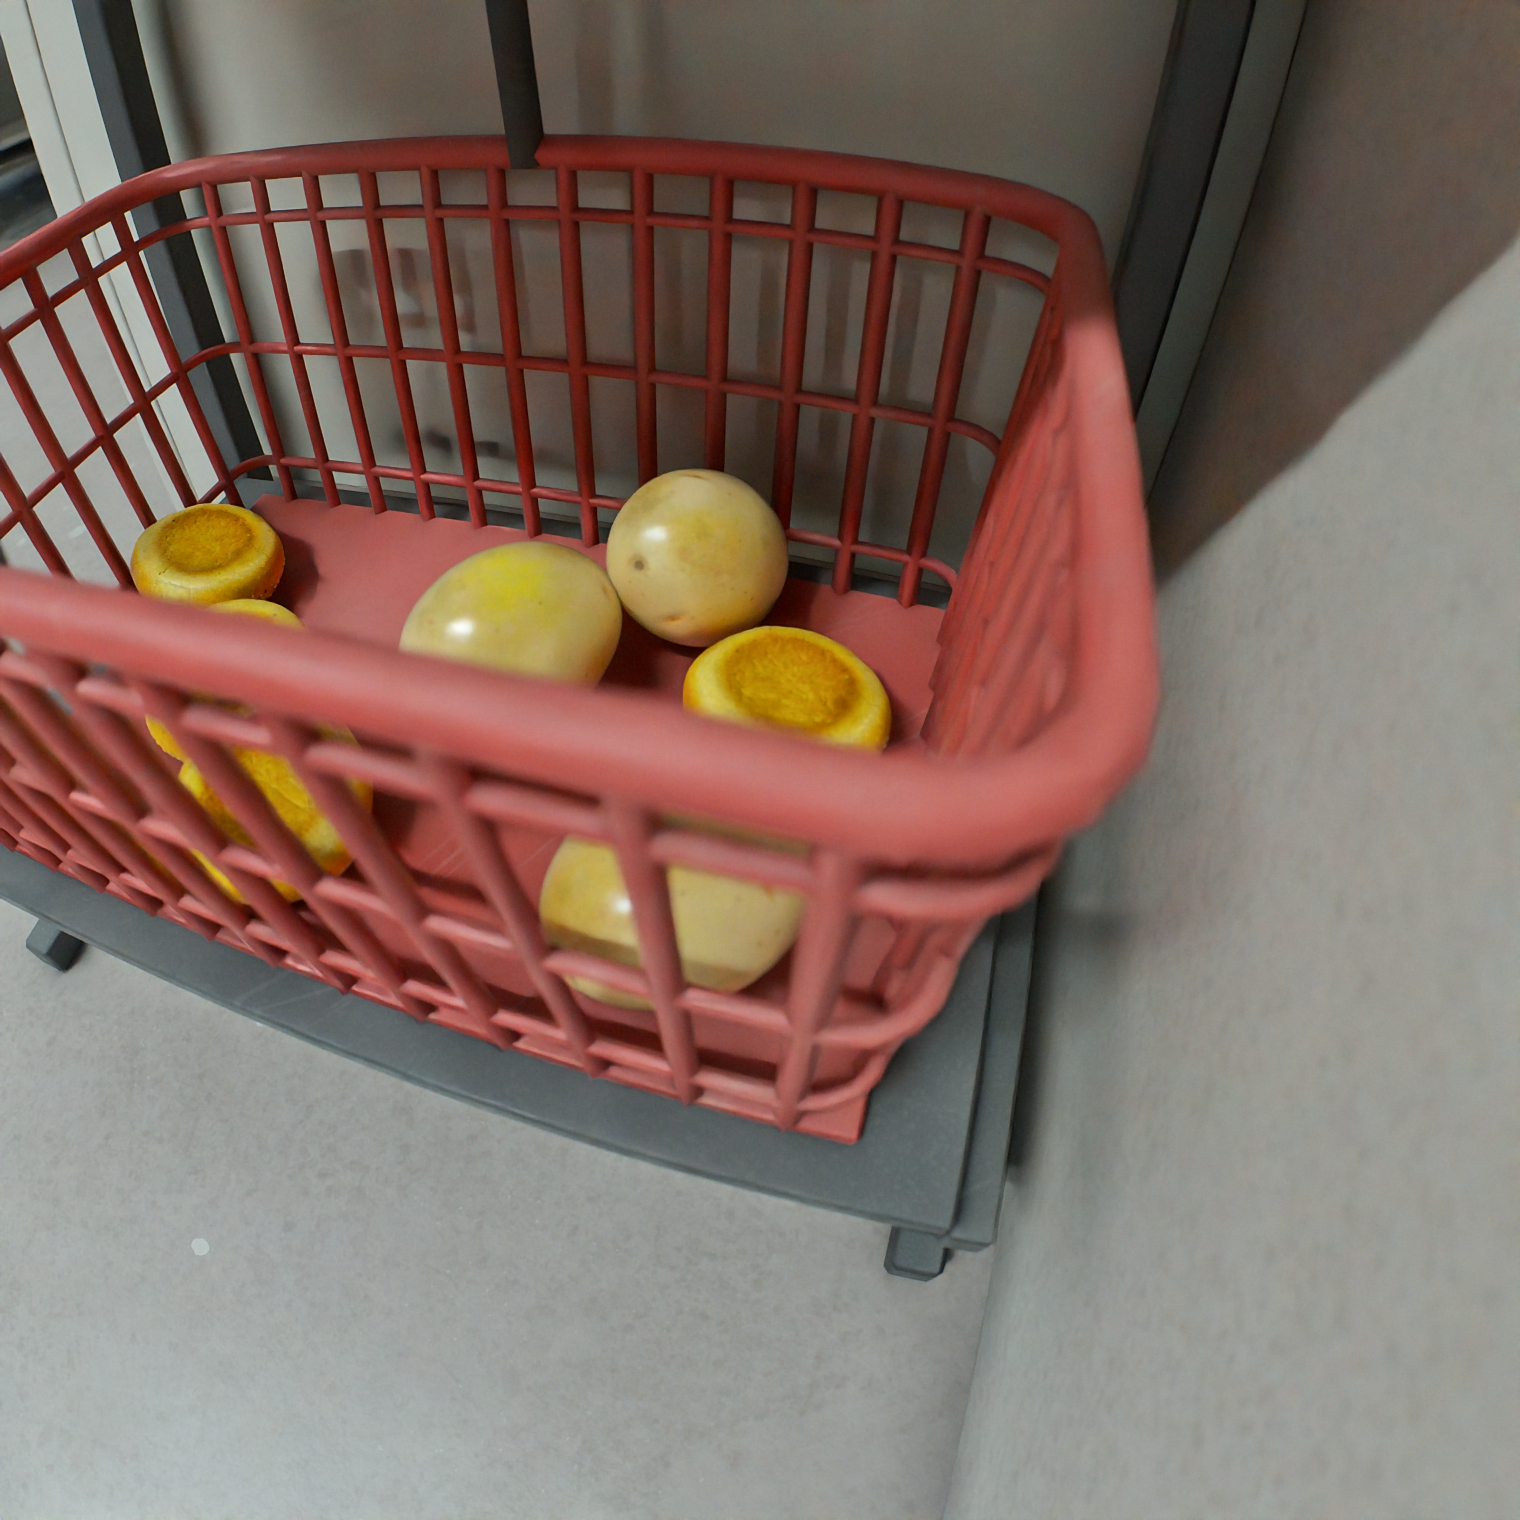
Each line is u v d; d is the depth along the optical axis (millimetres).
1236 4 193
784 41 271
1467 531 128
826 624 382
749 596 329
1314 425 201
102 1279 302
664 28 275
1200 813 244
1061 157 279
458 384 362
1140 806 306
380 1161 352
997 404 368
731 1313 322
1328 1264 121
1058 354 214
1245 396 258
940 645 376
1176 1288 173
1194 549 295
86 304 963
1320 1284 121
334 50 297
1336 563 181
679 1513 271
